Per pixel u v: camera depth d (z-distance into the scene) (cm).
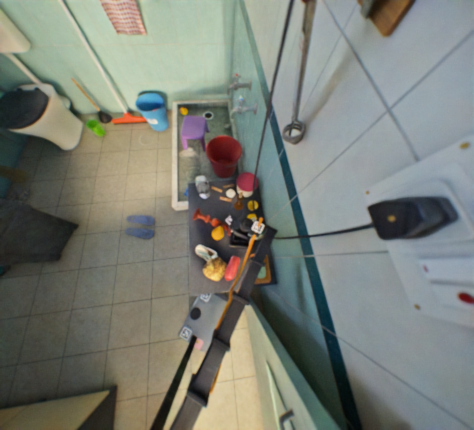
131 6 107.0
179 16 119.2
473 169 13.7
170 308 121.6
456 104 16.1
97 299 121.5
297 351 64.2
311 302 49.1
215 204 94.2
